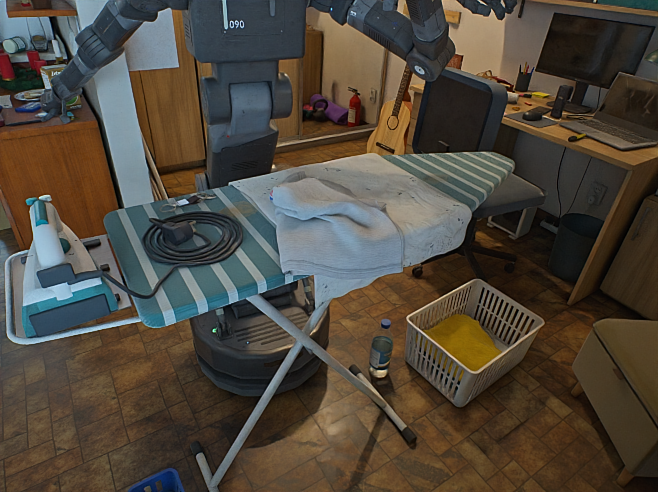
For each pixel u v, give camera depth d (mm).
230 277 704
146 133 2824
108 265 732
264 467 1347
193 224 834
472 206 960
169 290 670
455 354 1632
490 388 1641
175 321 644
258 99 1184
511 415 1545
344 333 1848
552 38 2253
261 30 1049
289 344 1450
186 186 2923
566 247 2158
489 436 1472
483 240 2527
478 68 2881
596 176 2419
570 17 2159
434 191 997
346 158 1124
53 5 1493
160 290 669
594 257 1916
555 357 1788
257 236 810
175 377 1615
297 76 3253
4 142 1486
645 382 1233
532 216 2519
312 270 728
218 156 1323
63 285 562
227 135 1256
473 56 2888
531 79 2589
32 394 1520
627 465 1272
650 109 1869
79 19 1415
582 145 1803
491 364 1584
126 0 946
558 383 1675
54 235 563
